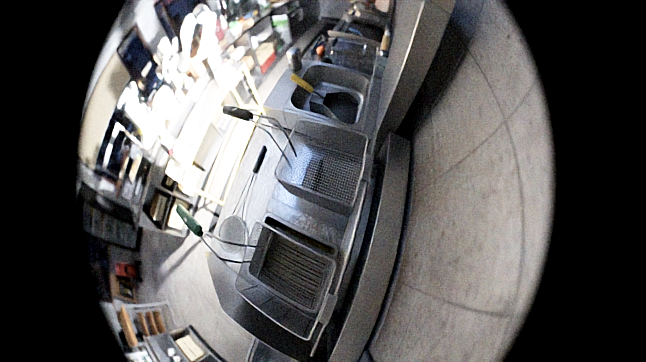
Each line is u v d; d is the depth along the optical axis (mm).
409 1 179
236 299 330
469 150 146
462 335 56
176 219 1210
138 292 949
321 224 533
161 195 966
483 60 83
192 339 834
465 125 159
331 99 655
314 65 647
